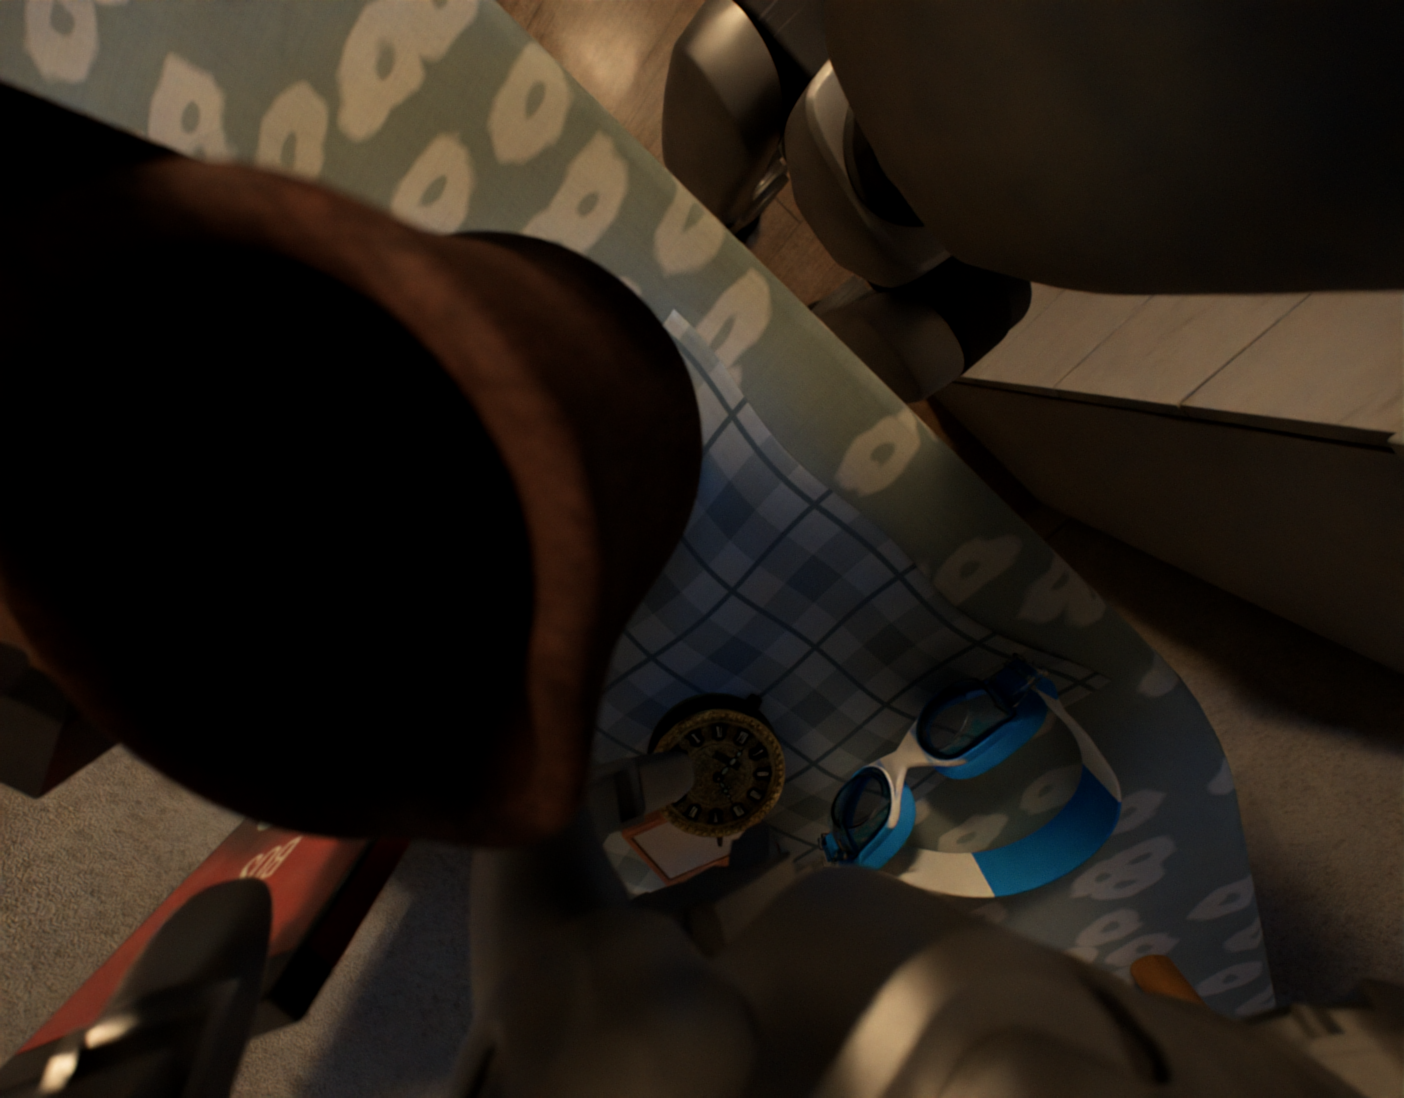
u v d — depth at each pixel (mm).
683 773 238
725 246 213
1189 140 100
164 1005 100
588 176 206
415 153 206
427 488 207
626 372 109
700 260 215
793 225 964
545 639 73
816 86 284
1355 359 358
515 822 85
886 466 243
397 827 87
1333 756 559
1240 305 469
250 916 118
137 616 96
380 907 334
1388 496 355
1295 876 527
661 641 283
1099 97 109
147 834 287
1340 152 81
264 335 112
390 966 315
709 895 144
